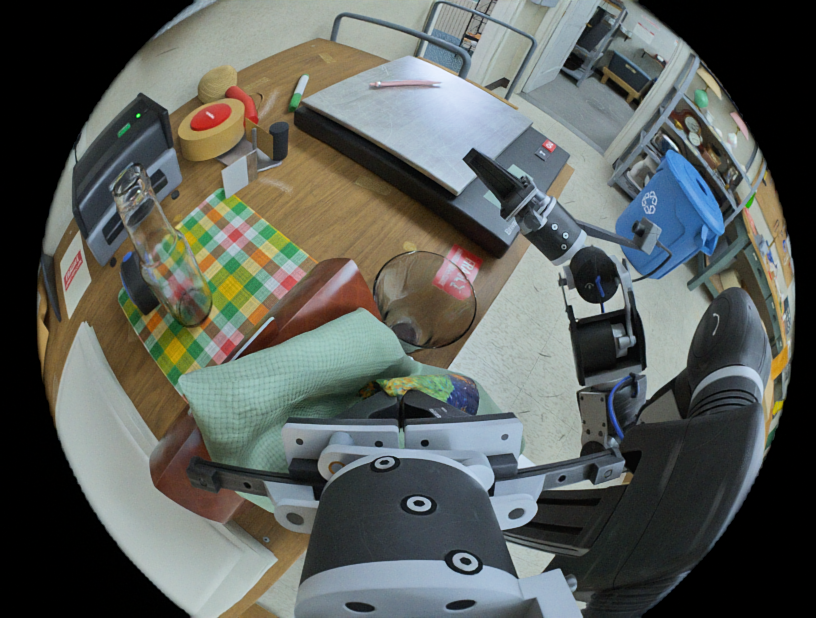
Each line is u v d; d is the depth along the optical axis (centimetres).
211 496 15.5
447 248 49.3
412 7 87.7
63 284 30.3
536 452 132.9
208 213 42.9
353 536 6.5
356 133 49.2
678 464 14.6
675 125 146.5
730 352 16.5
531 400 141.6
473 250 50.2
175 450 13.9
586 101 285.9
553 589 5.2
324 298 19.5
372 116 49.1
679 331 183.6
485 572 5.4
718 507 7.5
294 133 52.4
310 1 54.8
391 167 48.1
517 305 158.0
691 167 141.6
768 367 14.2
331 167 50.7
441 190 47.8
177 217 41.7
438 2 87.9
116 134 26.6
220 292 39.3
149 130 29.9
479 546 6.3
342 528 6.9
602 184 218.5
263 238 43.4
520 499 10.1
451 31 260.3
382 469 9.0
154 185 34.7
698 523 8.4
